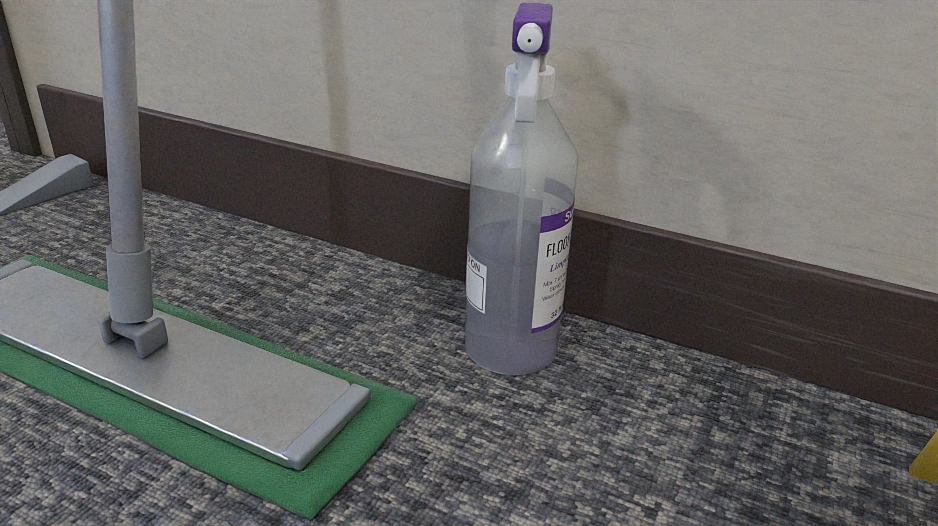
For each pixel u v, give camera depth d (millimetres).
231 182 845
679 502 512
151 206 883
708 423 582
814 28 521
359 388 573
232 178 842
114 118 539
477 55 649
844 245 576
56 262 765
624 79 599
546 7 514
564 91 626
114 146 546
